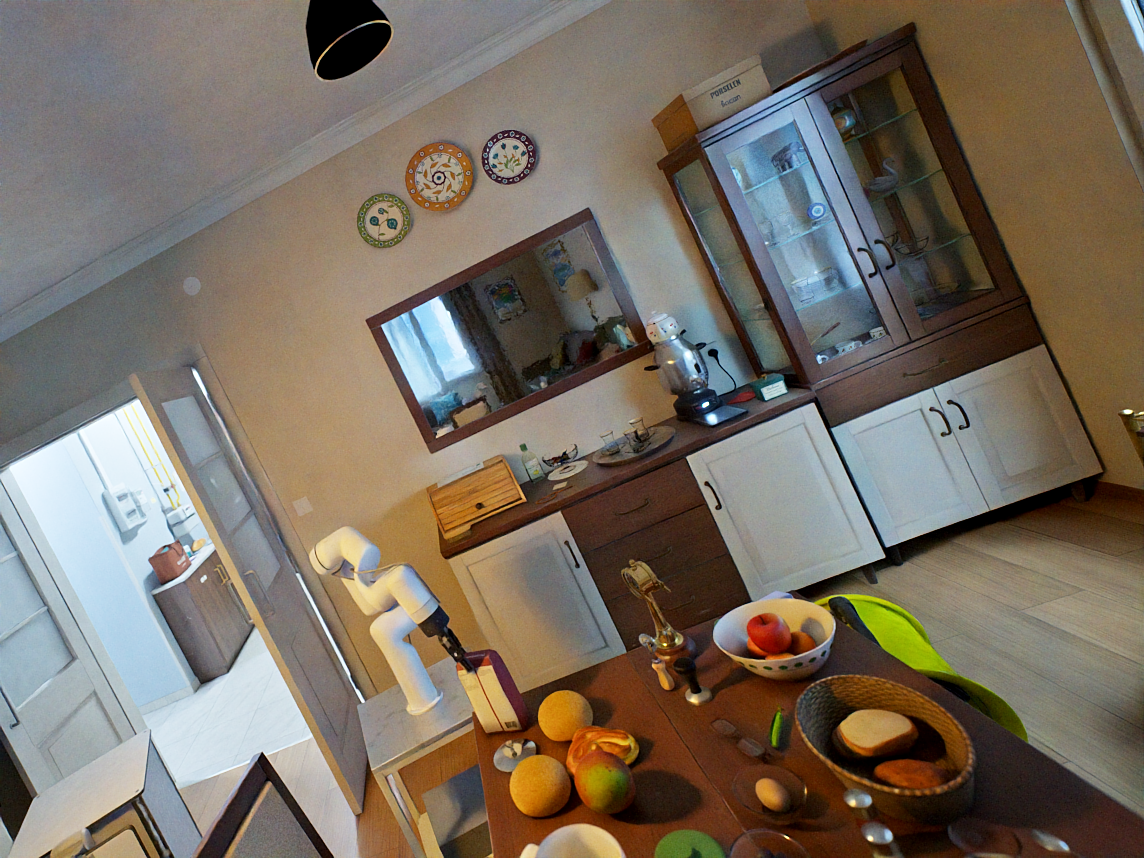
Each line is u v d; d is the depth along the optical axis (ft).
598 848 3.108
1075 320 7.338
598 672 5.129
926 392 7.937
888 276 7.828
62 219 8.068
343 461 10.337
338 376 10.176
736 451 8.127
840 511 8.067
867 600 6.277
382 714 6.621
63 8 4.712
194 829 7.362
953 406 7.922
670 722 4.269
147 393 8.351
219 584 17.613
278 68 7.009
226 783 11.100
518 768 4.222
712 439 8.093
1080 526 7.706
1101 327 7.120
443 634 4.974
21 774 9.256
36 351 10.756
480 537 8.618
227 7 5.586
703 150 7.943
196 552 18.370
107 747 10.721
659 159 9.204
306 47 6.861
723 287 9.065
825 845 3.103
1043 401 7.824
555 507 8.445
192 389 10.021
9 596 10.314
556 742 4.594
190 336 10.393
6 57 4.915
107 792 6.372
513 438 9.957
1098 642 6.233
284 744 11.442
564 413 9.814
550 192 9.443
